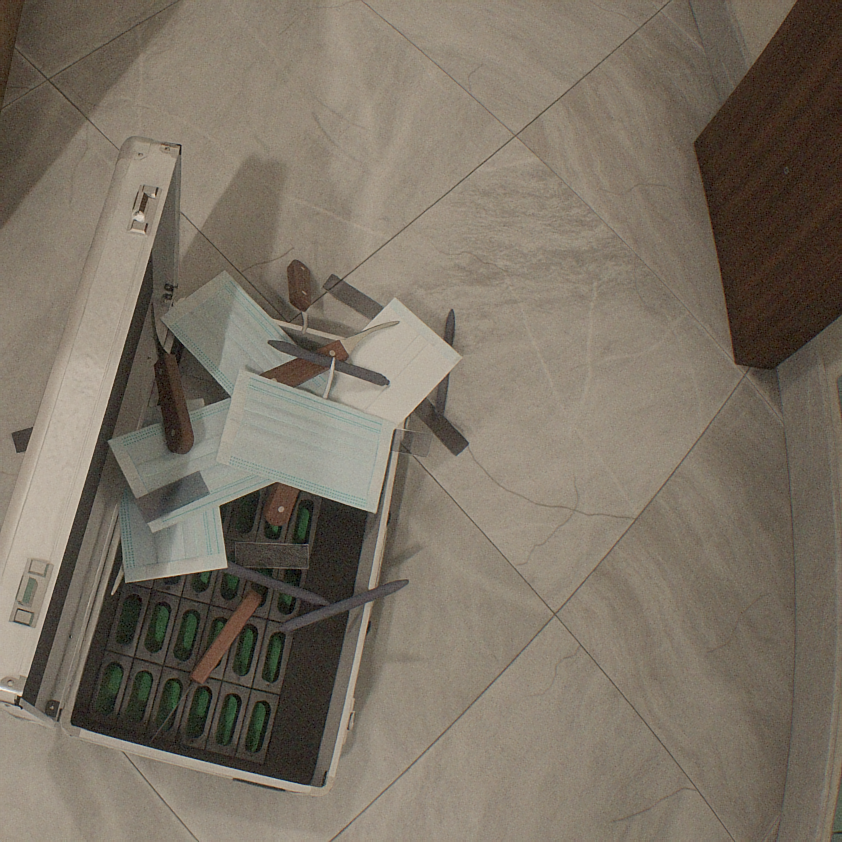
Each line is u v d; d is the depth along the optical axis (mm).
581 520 1034
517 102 1268
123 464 911
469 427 1080
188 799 924
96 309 738
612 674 962
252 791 926
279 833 908
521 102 1269
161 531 919
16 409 1090
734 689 944
